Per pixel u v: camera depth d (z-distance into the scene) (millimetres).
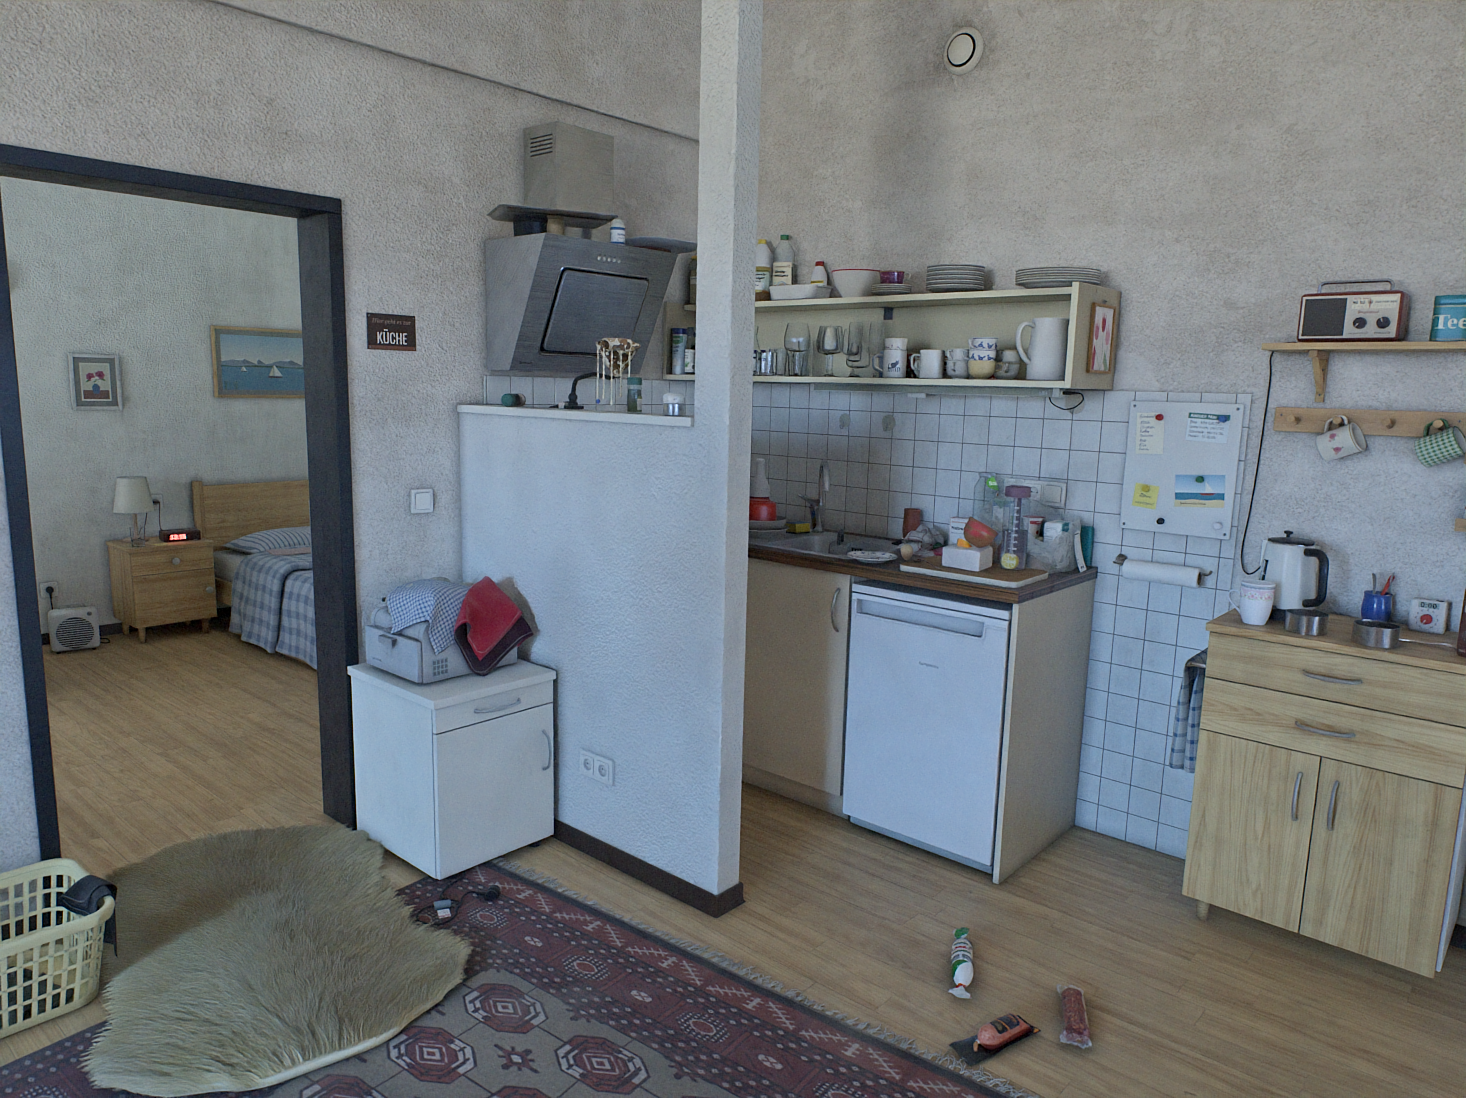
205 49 2677
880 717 3249
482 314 3425
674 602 2807
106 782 3633
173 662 5149
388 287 3155
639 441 2831
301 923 2654
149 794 3539
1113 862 3207
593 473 2977
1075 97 3212
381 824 3134
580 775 3175
